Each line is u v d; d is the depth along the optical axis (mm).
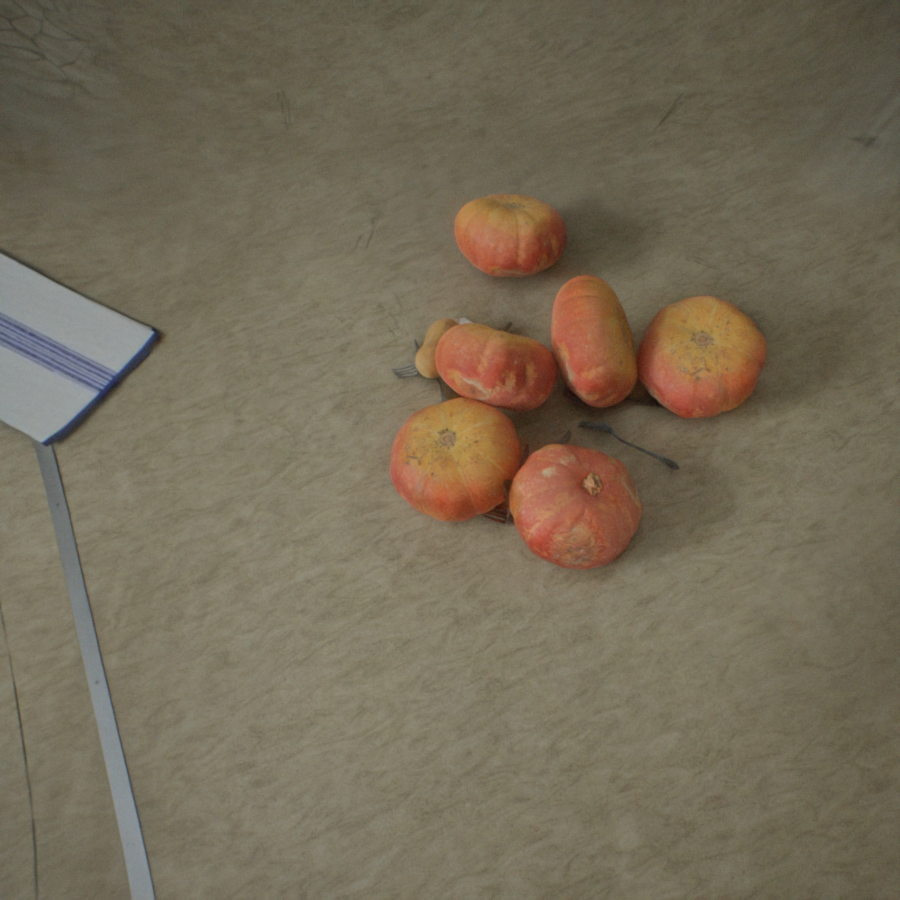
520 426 920
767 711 763
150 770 759
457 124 1165
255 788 749
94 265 1060
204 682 797
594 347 784
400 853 718
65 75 1193
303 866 716
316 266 1046
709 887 696
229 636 818
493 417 795
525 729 763
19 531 883
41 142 1144
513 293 1010
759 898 690
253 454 916
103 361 976
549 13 1257
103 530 880
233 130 1171
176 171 1136
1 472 919
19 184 1113
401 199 1097
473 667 793
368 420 932
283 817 736
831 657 784
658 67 1198
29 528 884
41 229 1084
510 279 1021
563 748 754
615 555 774
